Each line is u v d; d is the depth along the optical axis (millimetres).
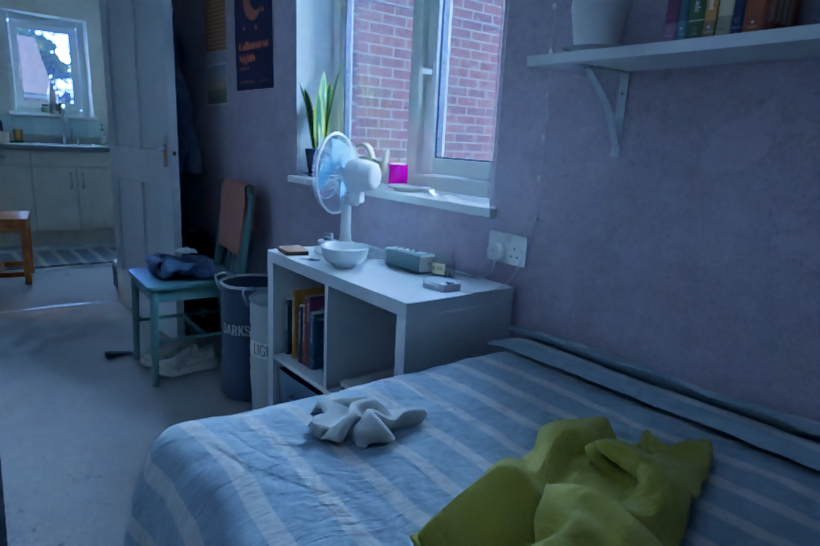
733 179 1249
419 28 2227
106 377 2836
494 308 1692
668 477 841
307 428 1105
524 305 1724
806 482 1007
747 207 1234
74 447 2219
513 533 784
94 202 5826
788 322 1196
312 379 1938
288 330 2125
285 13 2650
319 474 952
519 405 1239
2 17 5712
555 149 1588
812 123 1134
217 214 3516
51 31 5967
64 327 3498
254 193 2889
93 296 4148
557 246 1613
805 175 1150
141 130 3402
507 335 1748
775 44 999
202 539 861
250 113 3031
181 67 3733
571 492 800
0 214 4381
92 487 1982
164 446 1052
